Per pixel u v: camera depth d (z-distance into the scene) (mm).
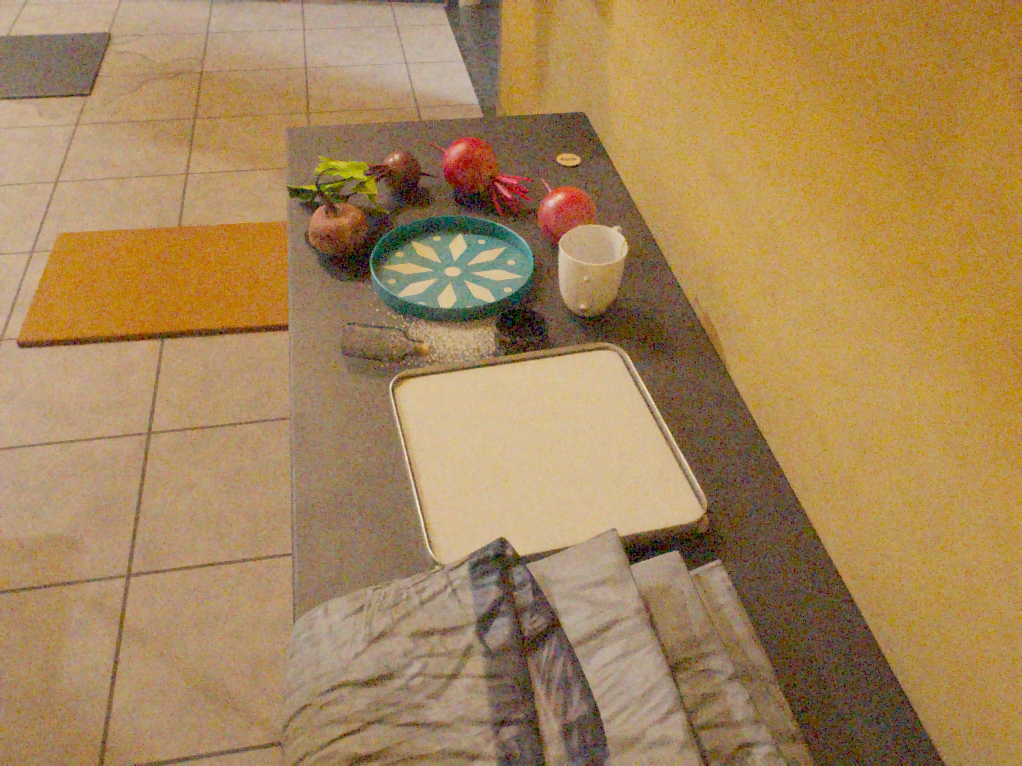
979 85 591
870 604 790
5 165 2197
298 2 3070
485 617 679
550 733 616
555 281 1159
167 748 1143
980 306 612
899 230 693
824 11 765
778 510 887
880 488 755
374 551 833
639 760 589
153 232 1978
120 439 1536
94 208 2069
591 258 1116
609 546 710
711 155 1028
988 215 595
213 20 2924
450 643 669
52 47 2695
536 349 1038
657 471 889
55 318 1746
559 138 1450
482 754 606
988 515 625
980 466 628
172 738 1153
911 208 675
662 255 1213
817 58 784
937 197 644
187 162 2240
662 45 1144
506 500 854
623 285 1158
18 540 1373
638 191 1295
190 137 2336
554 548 815
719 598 749
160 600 1304
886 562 758
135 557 1358
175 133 2349
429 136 1439
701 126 1048
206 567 1349
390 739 612
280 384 1653
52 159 2226
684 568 748
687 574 743
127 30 2838
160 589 1318
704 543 854
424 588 706
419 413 937
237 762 1133
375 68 2694
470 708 630
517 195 1314
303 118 2438
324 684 650
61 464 1490
